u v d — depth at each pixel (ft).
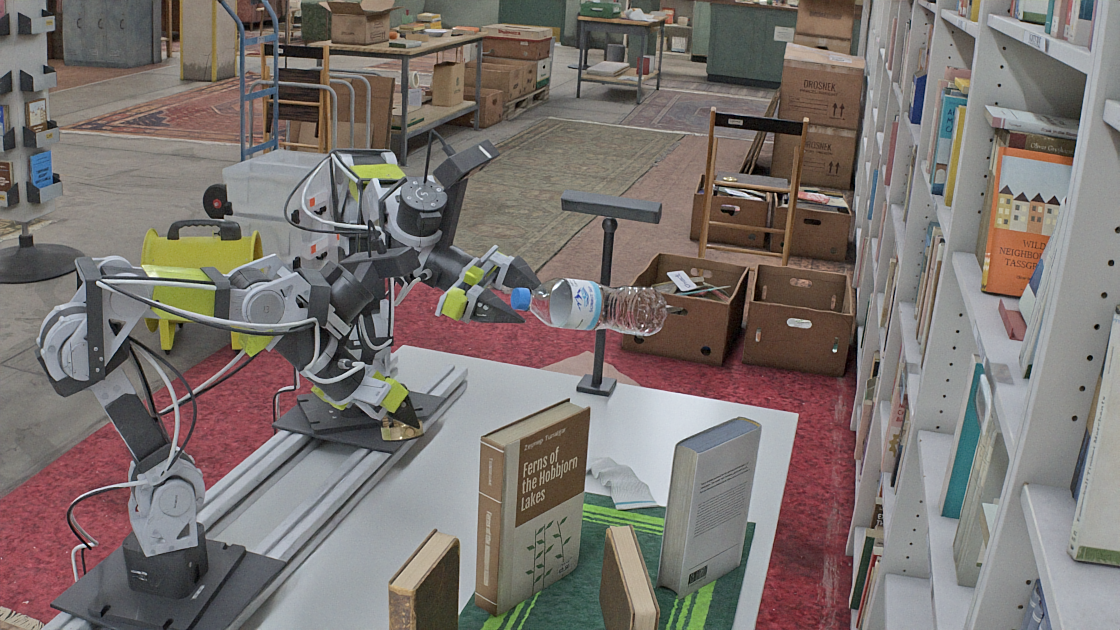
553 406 4.177
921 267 7.972
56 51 36.918
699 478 4.075
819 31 23.886
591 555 4.542
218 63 32.195
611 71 32.483
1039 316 3.600
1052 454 2.940
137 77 32.787
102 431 10.208
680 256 14.332
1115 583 2.469
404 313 13.932
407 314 13.904
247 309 3.575
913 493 5.861
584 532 4.717
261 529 4.564
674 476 4.155
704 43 43.566
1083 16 3.179
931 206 7.866
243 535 4.505
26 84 13.599
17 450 9.688
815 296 14.195
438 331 13.406
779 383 12.497
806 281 16.322
